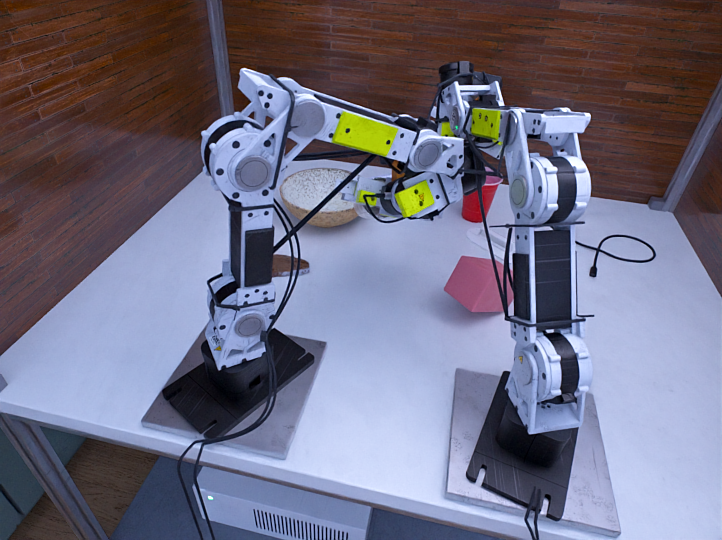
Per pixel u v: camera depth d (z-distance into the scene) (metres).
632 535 0.622
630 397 0.799
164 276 0.991
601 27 1.111
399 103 1.316
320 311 0.929
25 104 0.773
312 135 0.542
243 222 0.576
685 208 1.238
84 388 0.763
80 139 0.900
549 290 0.613
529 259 0.605
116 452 1.627
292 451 0.693
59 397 0.747
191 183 1.307
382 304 0.954
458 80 0.838
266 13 1.253
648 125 1.213
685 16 1.065
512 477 0.650
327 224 1.097
